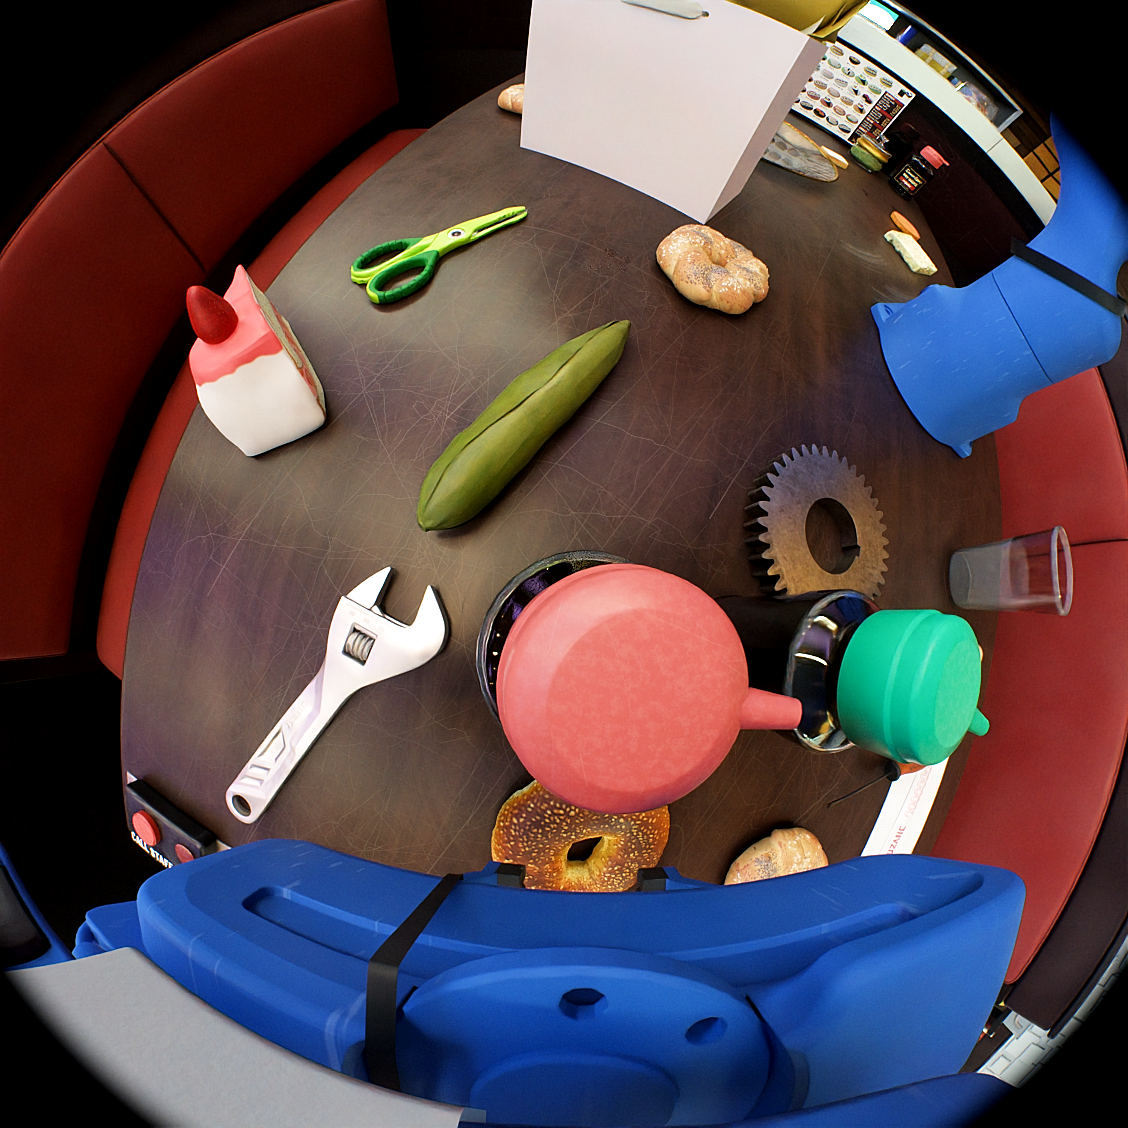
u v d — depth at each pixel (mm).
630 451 215
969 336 162
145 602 173
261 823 176
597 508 211
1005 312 118
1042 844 188
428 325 205
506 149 222
